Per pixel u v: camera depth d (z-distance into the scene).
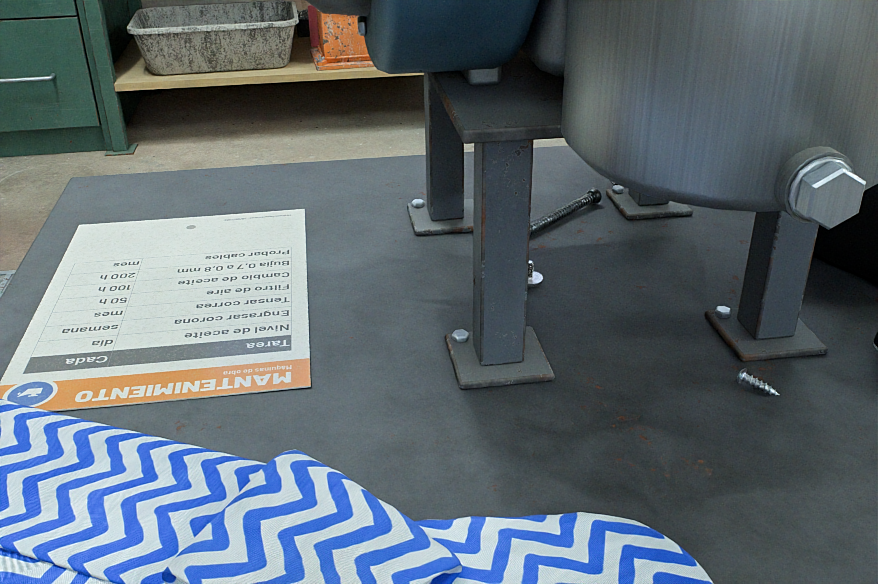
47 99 2.394
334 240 0.552
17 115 2.403
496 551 0.318
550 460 0.365
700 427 0.383
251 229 0.565
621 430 0.382
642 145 0.275
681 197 0.279
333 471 0.342
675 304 0.477
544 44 0.360
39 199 2.208
